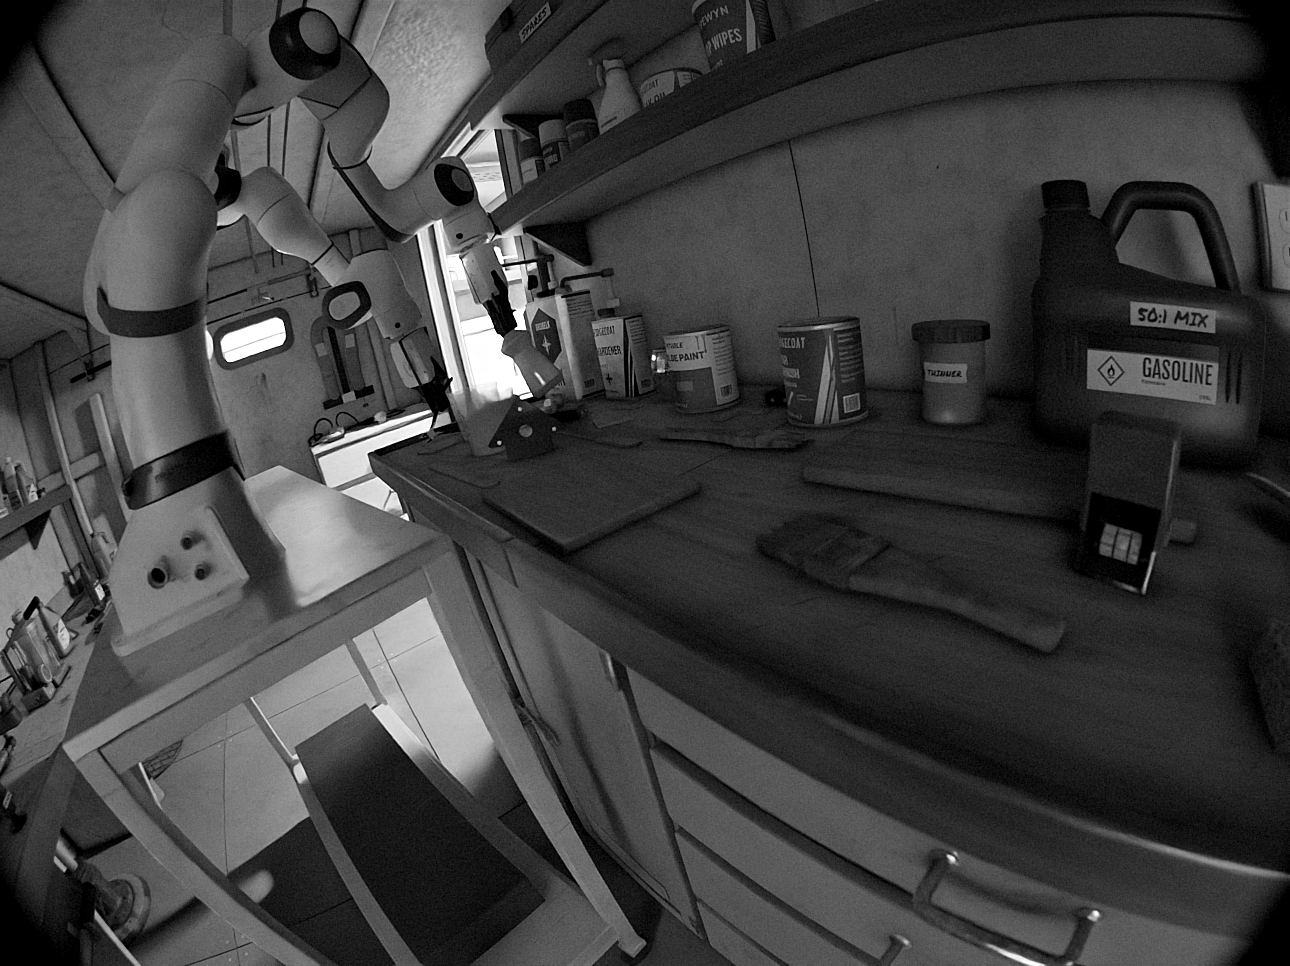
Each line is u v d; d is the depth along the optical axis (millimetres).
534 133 1004
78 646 992
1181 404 285
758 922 441
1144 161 312
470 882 650
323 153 1245
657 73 628
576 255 1137
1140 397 319
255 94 373
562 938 618
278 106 423
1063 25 222
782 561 334
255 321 2089
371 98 524
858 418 594
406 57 938
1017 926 166
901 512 360
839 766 184
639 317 968
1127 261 384
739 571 333
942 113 486
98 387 1531
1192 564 192
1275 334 244
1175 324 266
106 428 1569
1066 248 344
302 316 2263
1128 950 101
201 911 674
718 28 518
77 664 876
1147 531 186
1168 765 105
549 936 623
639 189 907
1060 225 347
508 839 832
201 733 1414
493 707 451
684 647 248
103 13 222
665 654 263
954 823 142
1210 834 62
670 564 361
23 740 490
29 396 1216
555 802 519
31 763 432
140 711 207
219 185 603
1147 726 126
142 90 492
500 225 1023
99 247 231
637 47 752
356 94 502
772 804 320
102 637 297
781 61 437
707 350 753
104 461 1586
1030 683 177
